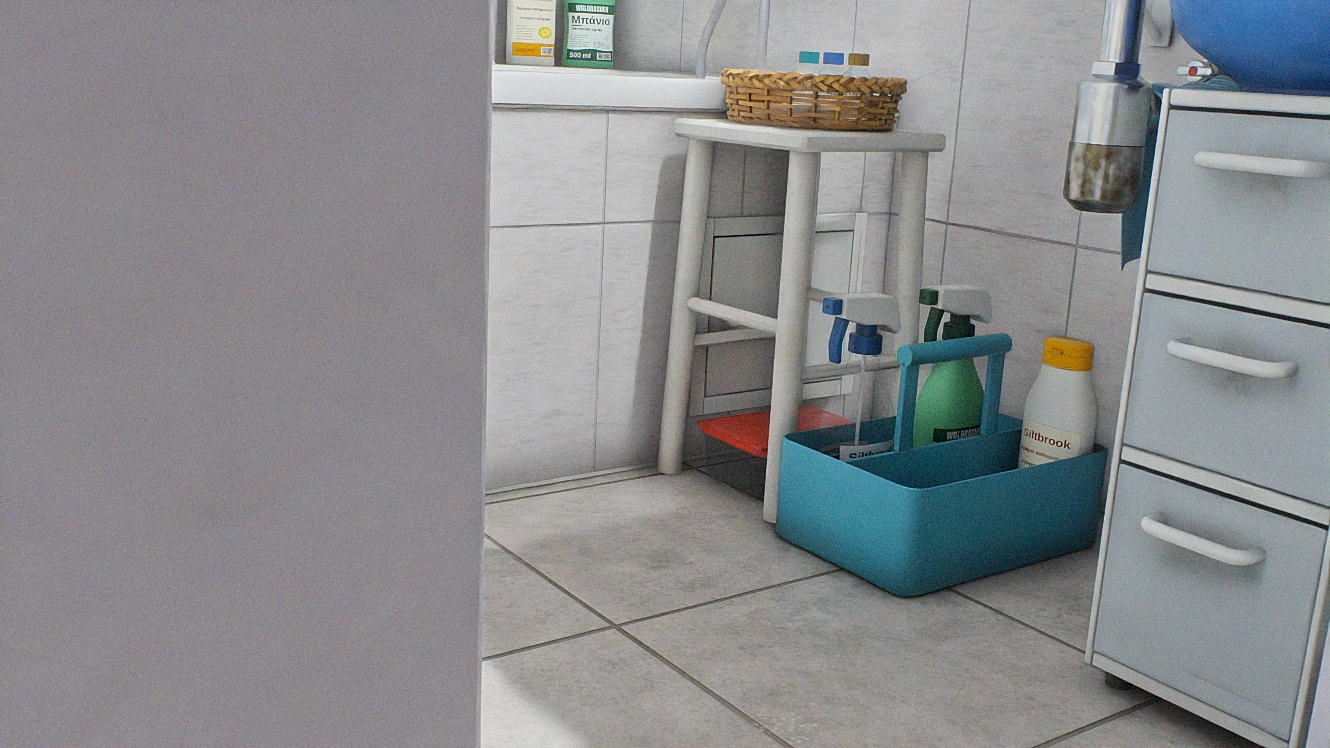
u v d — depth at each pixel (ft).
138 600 0.255
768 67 6.181
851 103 4.382
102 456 0.244
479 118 0.295
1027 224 5.011
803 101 4.399
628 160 4.753
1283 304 2.900
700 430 5.250
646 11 6.961
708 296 5.099
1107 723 3.262
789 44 6.042
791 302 4.396
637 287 4.906
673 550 4.266
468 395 0.309
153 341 0.247
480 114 0.294
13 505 0.233
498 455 4.711
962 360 4.524
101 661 0.252
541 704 3.211
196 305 0.252
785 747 3.073
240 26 0.247
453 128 0.290
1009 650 3.648
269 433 0.270
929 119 5.373
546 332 4.714
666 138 4.830
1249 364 2.873
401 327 0.290
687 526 4.493
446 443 0.306
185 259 0.248
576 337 4.795
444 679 0.321
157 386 0.249
